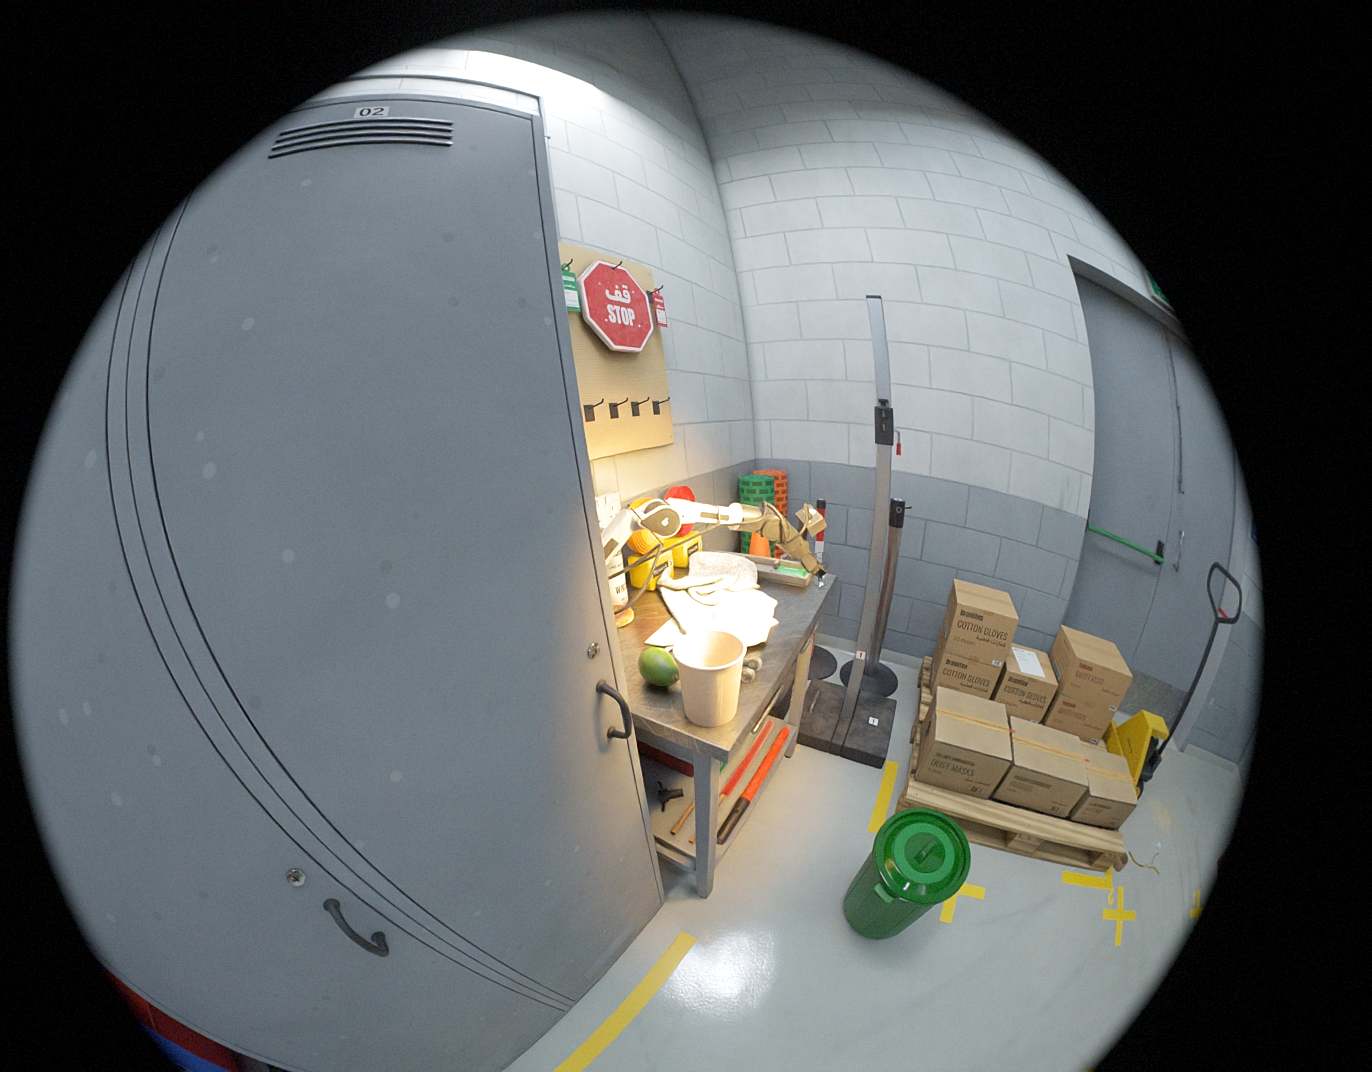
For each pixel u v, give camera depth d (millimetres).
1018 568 1231
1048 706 1078
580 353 832
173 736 136
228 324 96
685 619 945
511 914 491
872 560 1200
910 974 653
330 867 261
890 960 720
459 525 326
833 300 1188
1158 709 737
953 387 1078
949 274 756
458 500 318
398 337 218
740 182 968
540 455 376
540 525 401
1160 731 452
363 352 201
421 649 323
